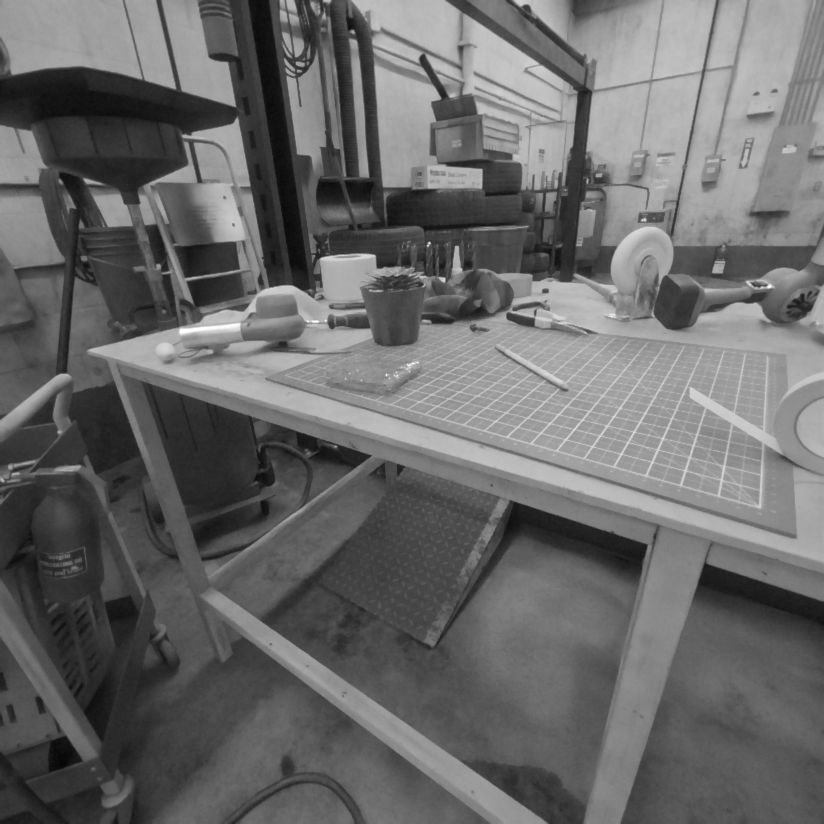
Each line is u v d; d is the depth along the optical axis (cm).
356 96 309.8
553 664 116.2
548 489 36.7
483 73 446.6
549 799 90.0
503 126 359.4
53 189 166.9
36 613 76.3
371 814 89.2
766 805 87.3
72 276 163.5
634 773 46.6
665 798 89.1
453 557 142.4
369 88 296.5
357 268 114.3
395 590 137.4
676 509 32.5
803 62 520.8
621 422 44.8
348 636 127.0
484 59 442.8
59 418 89.4
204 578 110.2
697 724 101.3
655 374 56.4
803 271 71.1
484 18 282.2
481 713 105.9
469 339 75.7
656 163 634.6
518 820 66.4
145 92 106.1
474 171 335.2
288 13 229.4
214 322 96.3
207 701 111.8
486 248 115.9
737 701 105.4
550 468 38.4
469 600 136.4
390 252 266.9
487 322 86.1
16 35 163.5
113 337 190.2
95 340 205.0
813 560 27.6
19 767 76.7
